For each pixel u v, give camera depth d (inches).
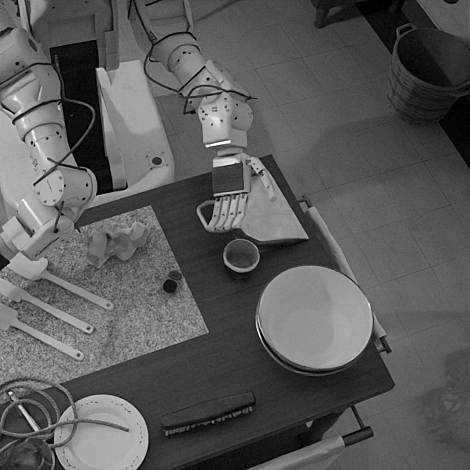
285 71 109.71
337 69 110.08
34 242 56.75
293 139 105.03
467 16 101.32
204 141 59.87
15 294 61.83
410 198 101.76
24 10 63.18
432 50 103.64
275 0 115.34
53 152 55.31
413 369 92.70
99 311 61.88
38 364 60.21
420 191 102.22
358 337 58.14
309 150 104.38
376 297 96.19
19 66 54.74
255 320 61.75
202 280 63.00
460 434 89.70
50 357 60.43
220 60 110.32
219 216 61.52
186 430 58.43
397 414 90.60
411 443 89.31
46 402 59.15
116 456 57.21
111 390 59.53
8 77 55.45
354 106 107.48
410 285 96.88
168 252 63.87
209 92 60.22
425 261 98.20
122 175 82.68
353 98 108.04
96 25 65.80
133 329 61.33
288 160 103.68
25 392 59.38
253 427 58.54
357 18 114.24
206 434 58.32
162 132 87.02
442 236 99.65
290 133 105.41
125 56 110.45
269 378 59.97
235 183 60.40
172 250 64.00
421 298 96.23
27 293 61.98
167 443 58.05
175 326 61.45
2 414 58.77
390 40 112.63
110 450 57.37
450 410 90.79
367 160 103.94
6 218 99.96
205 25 113.01
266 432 58.41
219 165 61.19
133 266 63.37
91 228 64.67
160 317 61.72
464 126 106.65
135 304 62.12
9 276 62.99
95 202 83.62
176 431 58.22
